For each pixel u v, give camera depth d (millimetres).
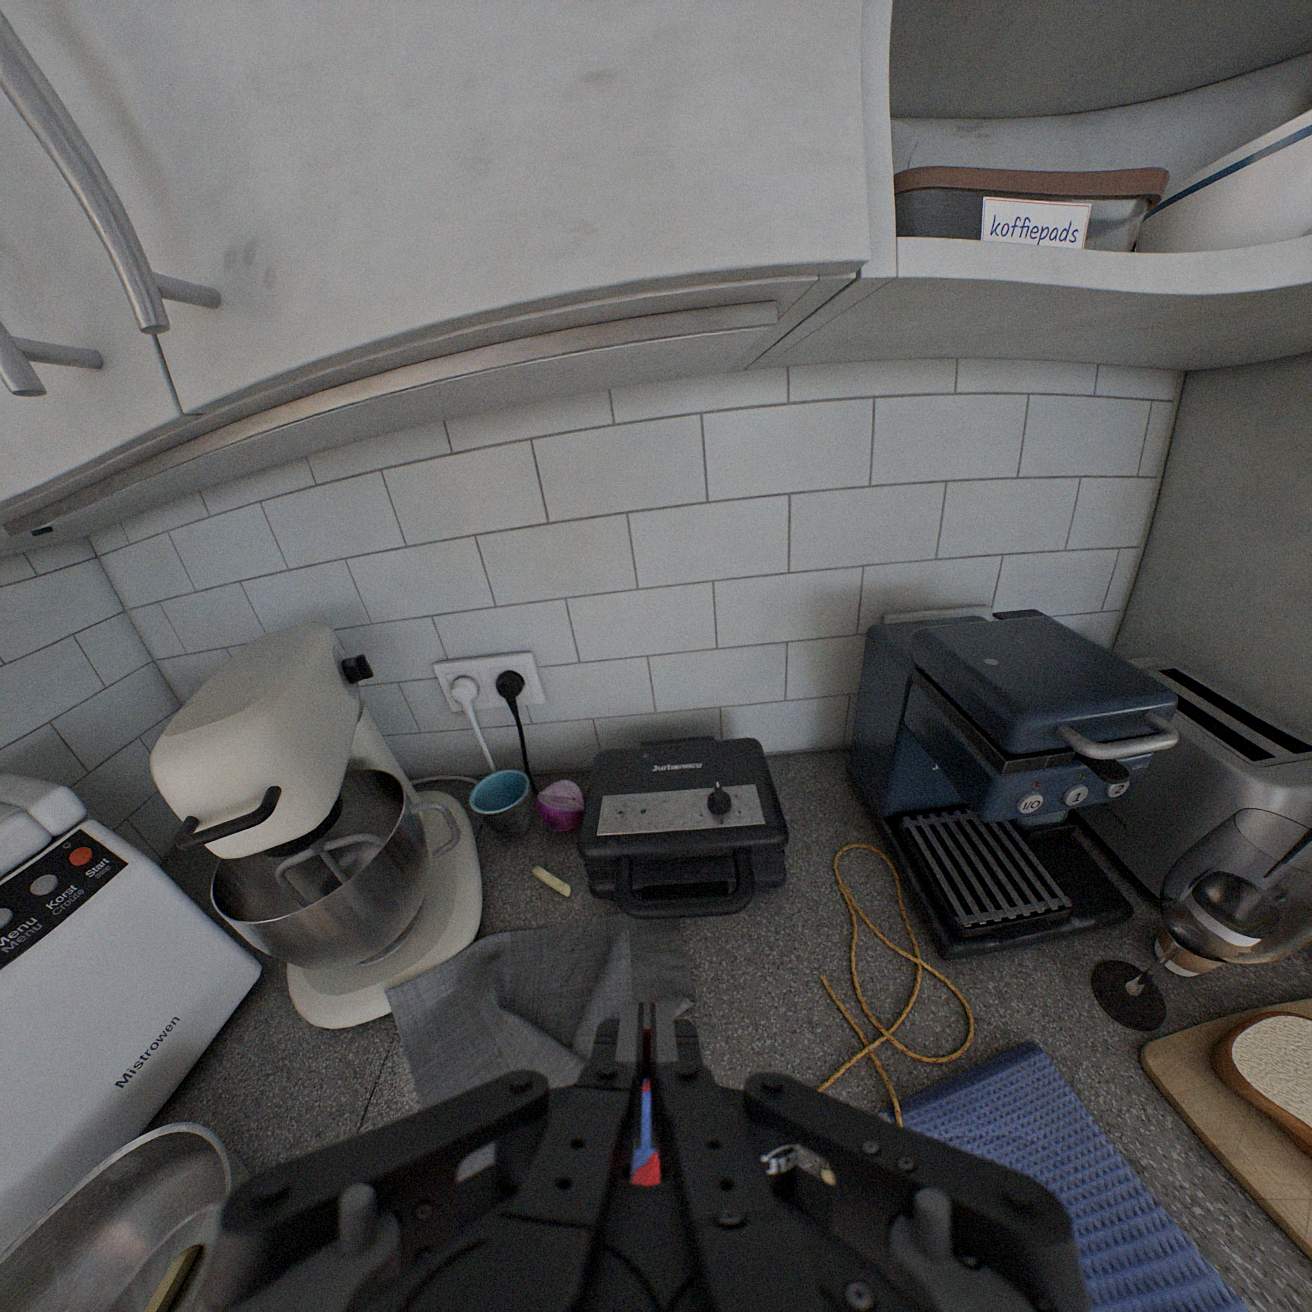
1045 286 162
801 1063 330
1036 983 340
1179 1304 171
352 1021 377
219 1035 373
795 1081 81
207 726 284
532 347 211
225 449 240
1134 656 539
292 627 487
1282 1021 236
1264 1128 212
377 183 138
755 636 593
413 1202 54
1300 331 221
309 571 563
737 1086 323
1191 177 174
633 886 471
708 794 482
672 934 454
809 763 661
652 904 395
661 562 547
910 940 406
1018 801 298
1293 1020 236
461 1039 376
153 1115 287
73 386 169
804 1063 330
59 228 137
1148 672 427
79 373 166
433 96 122
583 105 126
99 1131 255
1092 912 353
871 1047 325
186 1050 325
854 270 161
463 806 676
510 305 164
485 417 468
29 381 136
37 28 113
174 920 346
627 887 414
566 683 639
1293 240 139
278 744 303
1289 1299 176
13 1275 201
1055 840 433
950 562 531
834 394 445
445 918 463
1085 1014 303
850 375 435
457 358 213
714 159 135
